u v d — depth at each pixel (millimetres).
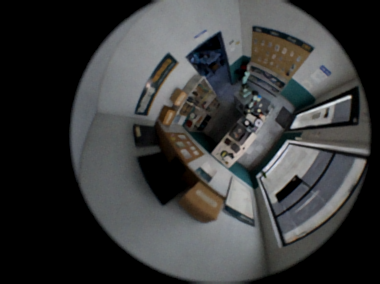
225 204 666
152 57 377
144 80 516
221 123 2701
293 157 1882
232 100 2588
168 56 515
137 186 264
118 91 286
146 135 623
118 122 395
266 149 2239
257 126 1469
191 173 627
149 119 985
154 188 306
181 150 1107
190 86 1159
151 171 386
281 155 1585
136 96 551
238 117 2530
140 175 348
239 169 2010
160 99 959
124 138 399
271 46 700
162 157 587
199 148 1628
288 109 1960
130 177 261
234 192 980
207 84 1360
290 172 1877
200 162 1215
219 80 2744
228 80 2629
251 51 1157
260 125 1422
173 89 1046
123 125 453
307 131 930
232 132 1517
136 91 510
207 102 1884
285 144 1575
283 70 1039
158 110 1063
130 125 560
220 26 451
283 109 2026
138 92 545
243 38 856
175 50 512
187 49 610
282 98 2016
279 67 1094
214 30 496
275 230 289
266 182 2166
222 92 2700
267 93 2196
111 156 196
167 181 435
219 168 1436
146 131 662
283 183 1930
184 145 1288
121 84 277
